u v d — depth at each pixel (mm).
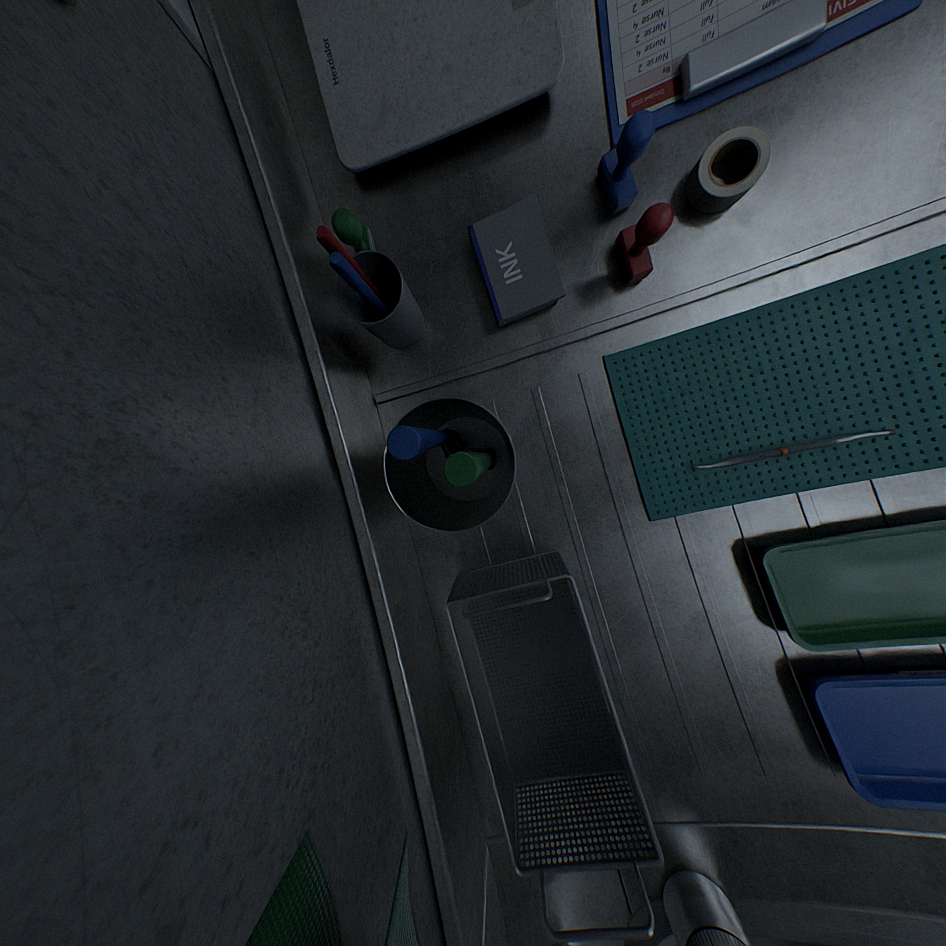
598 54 344
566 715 363
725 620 340
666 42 333
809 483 324
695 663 344
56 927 108
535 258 339
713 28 328
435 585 380
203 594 156
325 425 294
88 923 113
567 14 347
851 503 324
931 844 326
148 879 125
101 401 140
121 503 136
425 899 273
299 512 230
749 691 339
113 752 120
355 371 350
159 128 218
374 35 353
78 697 116
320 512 253
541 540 362
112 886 117
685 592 344
